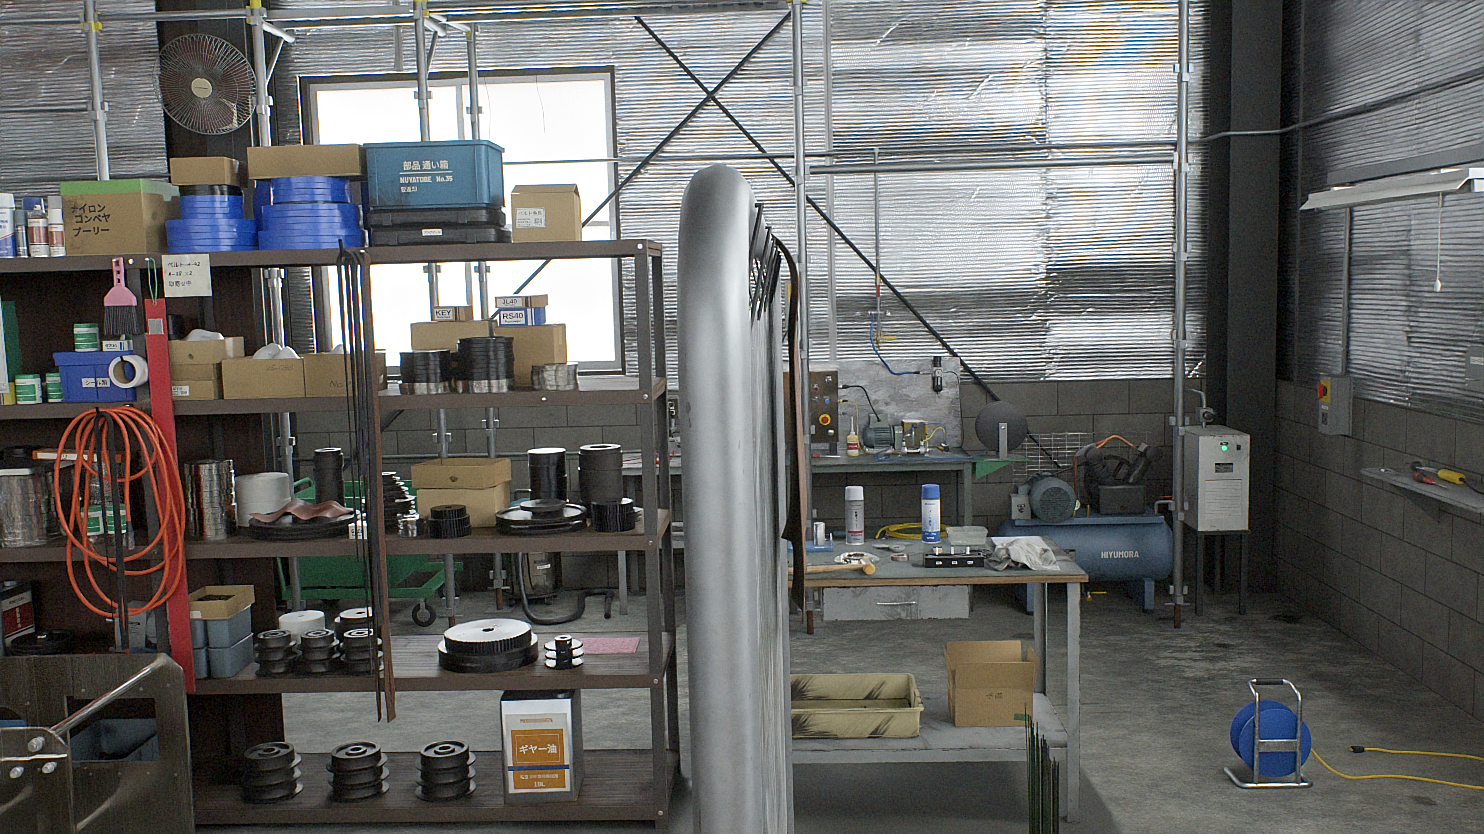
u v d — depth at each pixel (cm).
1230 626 646.9
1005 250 735.4
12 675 381.1
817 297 742.9
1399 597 569.6
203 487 426.0
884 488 753.9
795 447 163.5
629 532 421.8
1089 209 730.8
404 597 682.6
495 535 423.2
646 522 414.8
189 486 427.3
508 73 741.0
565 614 707.4
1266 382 700.6
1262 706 454.4
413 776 457.1
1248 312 696.7
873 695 468.6
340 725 537.2
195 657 428.6
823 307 743.4
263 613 478.1
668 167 738.1
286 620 448.0
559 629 677.0
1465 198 506.3
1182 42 610.7
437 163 411.0
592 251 405.3
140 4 740.3
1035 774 228.3
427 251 407.5
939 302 740.3
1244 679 563.6
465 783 440.0
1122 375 740.6
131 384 408.4
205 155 759.2
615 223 749.0
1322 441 648.4
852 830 421.4
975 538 471.3
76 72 746.3
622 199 741.3
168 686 381.4
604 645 453.7
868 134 731.2
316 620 449.8
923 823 425.2
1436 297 530.8
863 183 734.5
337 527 430.7
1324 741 487.9
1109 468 681.7
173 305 466.3
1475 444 503.2
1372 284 588.8
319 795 442.3
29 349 470.5
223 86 671.5
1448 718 508.6
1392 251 568.5
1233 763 468.9
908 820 427.9
